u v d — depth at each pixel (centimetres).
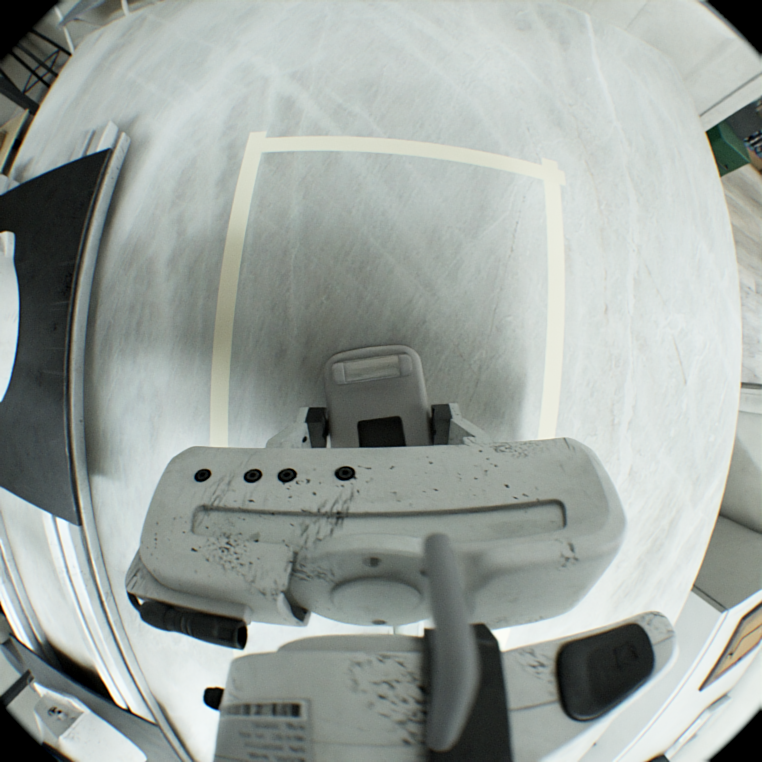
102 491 23.8
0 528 22.6
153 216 22.8
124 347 23.3
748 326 102.2
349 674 5.6
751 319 102.1
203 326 23.4
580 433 24.4
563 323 24.0
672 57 42.6
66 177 17.8
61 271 18.3
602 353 24.2
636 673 5.1
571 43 22.6
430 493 13.5
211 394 23.6
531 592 10.1
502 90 22.9
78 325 21.8
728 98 43.9
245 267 23.3
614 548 9.5
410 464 14.9
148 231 22.9
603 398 24.4
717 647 26.6
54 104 21.1
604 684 5.2
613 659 5.7
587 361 24.2
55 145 21.7
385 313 23.7
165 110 22.2
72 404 21.8
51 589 24.1
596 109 23.1
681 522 25.3
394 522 12.6
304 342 23.6
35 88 77.5
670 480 25.0
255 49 22.1
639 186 23.6
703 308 24.3
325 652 6.2
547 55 22.7
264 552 11.1
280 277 23.4
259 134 22.7
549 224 23.6
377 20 22.2
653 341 24.3
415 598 11.0
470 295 23.8
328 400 21.1
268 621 11.3
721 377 24.7
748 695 22.5
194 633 9.2
